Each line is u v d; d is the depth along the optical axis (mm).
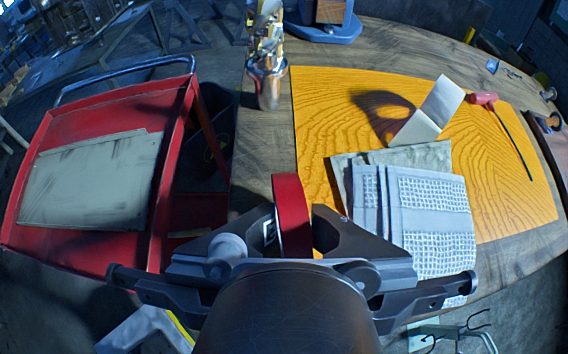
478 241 210
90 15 753
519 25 1457
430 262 182
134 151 374
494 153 269
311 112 296
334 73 336
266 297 52
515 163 261
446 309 181
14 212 319
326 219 137
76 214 319
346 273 67
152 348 452
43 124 420
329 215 143
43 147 406
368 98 310
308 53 364
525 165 253
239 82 1568
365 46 383
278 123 290
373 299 80
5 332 625
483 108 318
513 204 228
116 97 448
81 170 361
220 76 1611
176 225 914
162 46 1583
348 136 278
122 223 313
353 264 68
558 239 189
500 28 1899
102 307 890
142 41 2048
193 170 1098
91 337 800
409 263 86
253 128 287
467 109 312
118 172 355
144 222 315
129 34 2219
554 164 246
